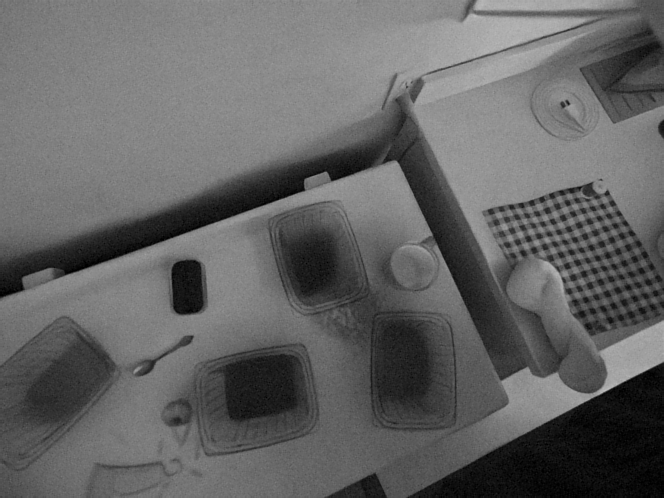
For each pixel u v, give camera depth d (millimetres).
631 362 1300
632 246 677
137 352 608
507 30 608
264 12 380
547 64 763
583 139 726
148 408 590
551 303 583
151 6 326
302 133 679
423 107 712
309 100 579
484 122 716
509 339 685
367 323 652
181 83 431
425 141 703
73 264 853
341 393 620
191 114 495
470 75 669
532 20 609
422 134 704
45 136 427
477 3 497
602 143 728
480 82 717
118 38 343
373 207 706
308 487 582
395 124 810
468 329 665
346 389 623
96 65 362
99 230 731
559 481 603
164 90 431
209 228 670
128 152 520
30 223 601
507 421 1216
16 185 493
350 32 462
